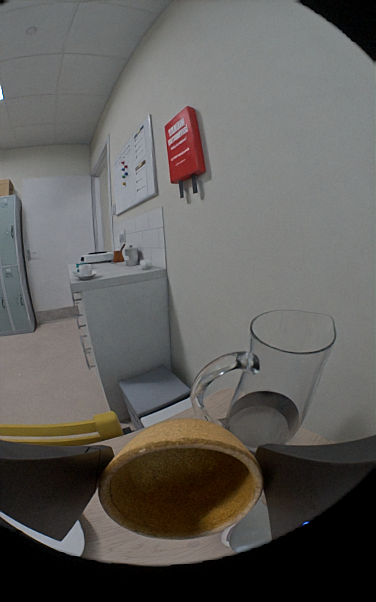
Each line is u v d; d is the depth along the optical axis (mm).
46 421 771
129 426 775
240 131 410
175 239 808
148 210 1003
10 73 653
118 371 836
